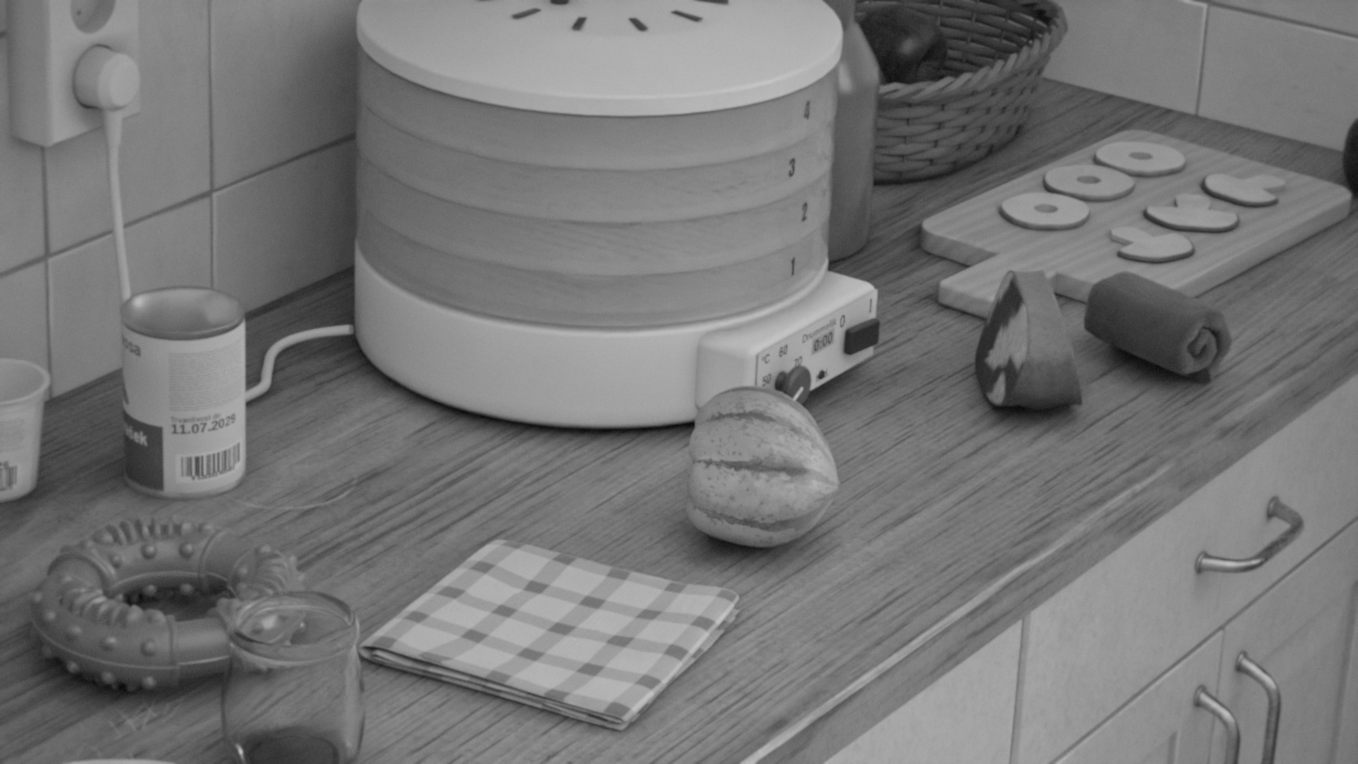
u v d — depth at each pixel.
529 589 1.978
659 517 2.089
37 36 2.077
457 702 1.871
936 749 2.074
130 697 1.860
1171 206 2.563
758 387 2.051
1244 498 2.379
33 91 2.094
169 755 1.806
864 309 2.262
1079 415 2.254
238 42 2.273
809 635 1.959
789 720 1.869
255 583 1.880
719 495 2.008
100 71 2.093
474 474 2.132
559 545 2.049
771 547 2.059
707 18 2.193
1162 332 2.281
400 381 2.232
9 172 2.125
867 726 1.931
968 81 2.596
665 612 1.955
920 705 2.040
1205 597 2.368
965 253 2.482
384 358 2.242
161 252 2.264
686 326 2.175
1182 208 2.546
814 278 2.258
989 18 2.822
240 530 2.048
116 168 2.132
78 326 2.216
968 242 2.479
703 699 1.886
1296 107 2.756
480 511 2.086
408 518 2.073
